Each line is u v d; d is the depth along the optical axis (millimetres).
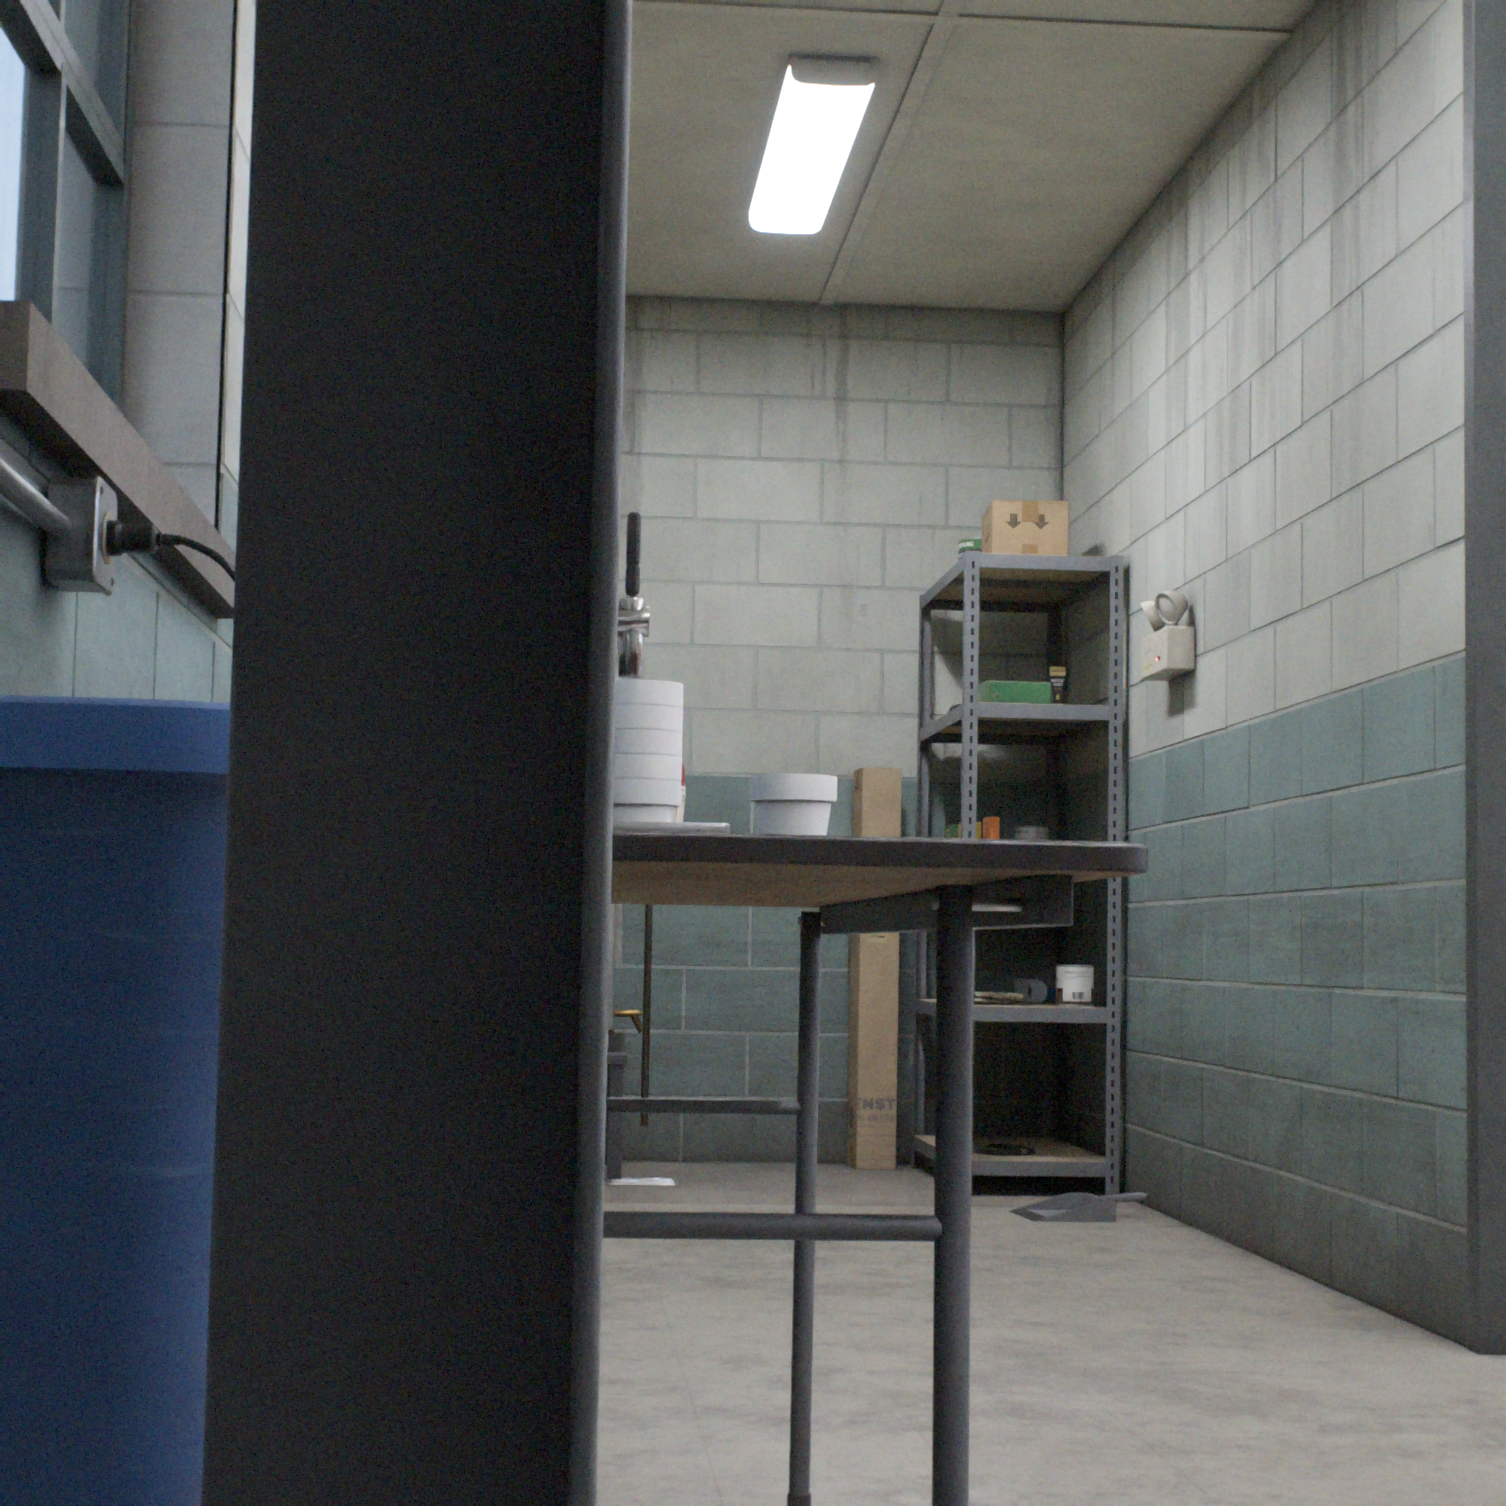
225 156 2929
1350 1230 4942
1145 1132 6667
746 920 7811
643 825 1645
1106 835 7238
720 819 7830
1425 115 4674
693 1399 3674
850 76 5772
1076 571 7230
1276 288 5639
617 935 7366
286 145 240
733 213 7027
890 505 7952
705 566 7890
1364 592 4957
